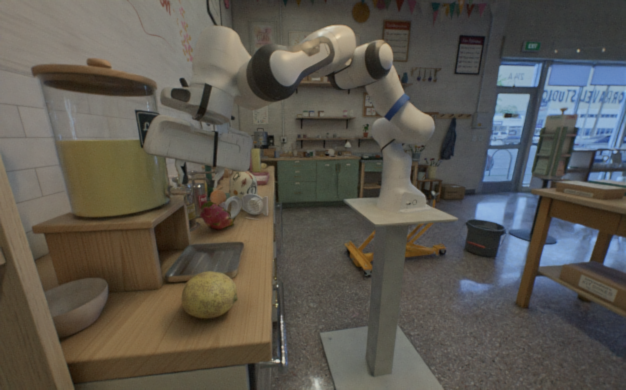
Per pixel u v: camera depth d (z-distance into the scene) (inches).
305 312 63.29
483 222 98.84
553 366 48.15
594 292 51.81
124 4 38.07
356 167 152.87
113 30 35.22
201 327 14.52
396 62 158.98
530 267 61.96
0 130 20.02
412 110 32.64
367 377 45.68
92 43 31.01
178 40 59.64
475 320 60.22
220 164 18.92
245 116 156.07
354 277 78.80
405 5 151.19
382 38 154.09
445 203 163.66
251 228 30.09
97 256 16.97
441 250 92.01
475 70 166.11
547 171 98.99
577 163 181.65
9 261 9.32
